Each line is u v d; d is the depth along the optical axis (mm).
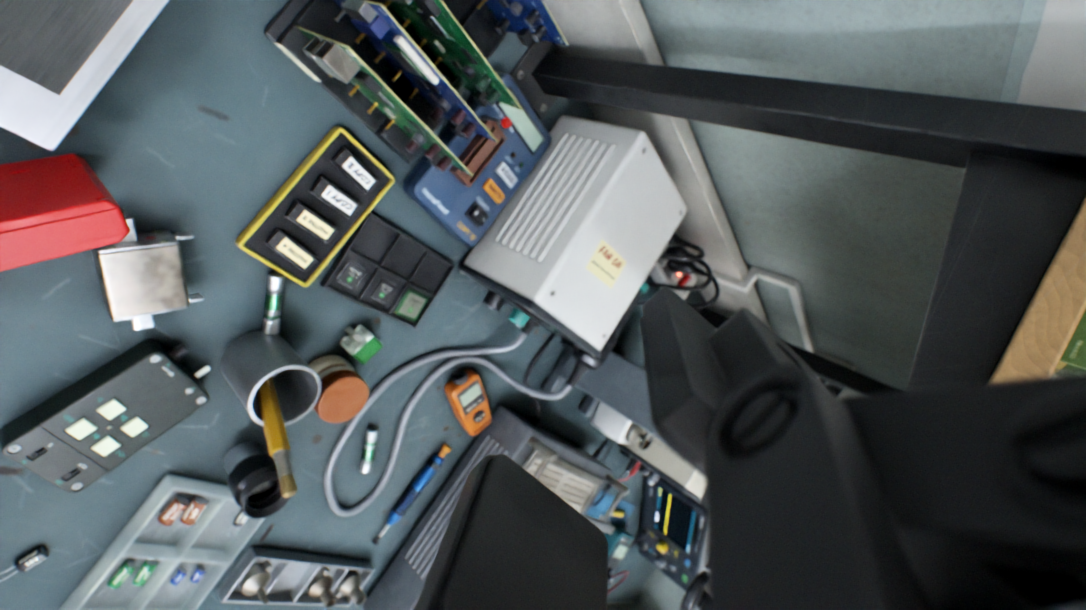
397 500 650
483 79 411
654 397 65
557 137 578
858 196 548
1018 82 348
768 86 397
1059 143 287
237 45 370
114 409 375
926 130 325
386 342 552
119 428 385
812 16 393
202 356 429
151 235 368
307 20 380
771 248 767
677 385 59
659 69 461
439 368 609
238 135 390
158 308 369
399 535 676
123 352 390
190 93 362
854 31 384
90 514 414
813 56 425
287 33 375
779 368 51
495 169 535
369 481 606
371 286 511
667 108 461
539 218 540
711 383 63
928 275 600
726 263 826
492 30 486
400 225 513
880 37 377
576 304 545
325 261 461
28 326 347
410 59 381
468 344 637
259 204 418
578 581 94
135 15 275
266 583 530
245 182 405
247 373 408
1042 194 291
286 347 440
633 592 1411
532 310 501
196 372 423
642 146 525
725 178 669
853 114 354
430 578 80
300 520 558
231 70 373
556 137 579
